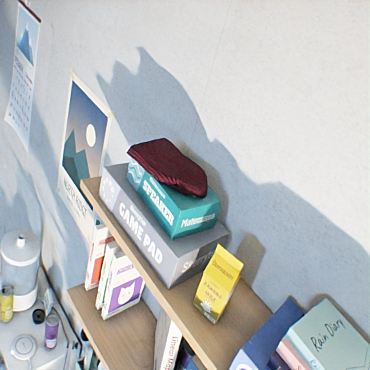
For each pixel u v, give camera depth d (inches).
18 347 48.20
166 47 32.28
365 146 20.42
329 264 22.95
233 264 22.84
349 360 18.52
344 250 22.08
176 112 32.24
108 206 28.84
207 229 27.20
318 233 23.34
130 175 28.12
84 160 45.83
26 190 64.47
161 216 25.32
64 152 50.11
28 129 60.35
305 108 23.07
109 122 40.46
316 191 23.15
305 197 23.80
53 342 49.58
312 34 22.06
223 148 28.69
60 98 49.58
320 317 20.57
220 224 28.48
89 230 46.90
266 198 26.17
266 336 20.95
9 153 70.25
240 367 19.74
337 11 20.66
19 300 51.76
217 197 26.95
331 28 21.09
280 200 25.30
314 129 22.77
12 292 49.36
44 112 54.38
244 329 24.18
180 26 30.67
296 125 23.71
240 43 26.29
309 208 23.66
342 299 22.47
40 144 56.88
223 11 27.08
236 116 27.38
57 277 57.66
